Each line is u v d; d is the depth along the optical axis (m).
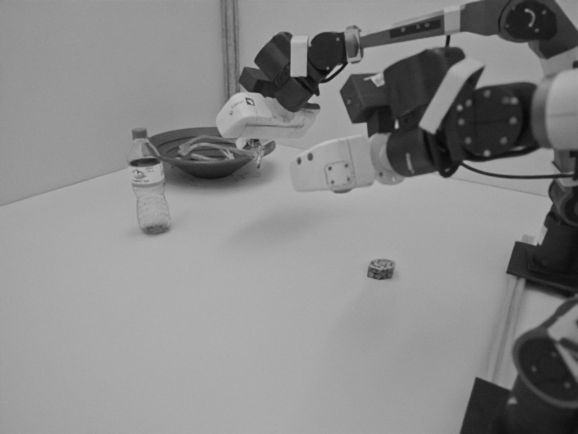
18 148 0.926
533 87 0.308
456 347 0.562
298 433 0.439
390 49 1.144
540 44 0.560
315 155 0.437
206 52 1.328
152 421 0.447
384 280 0.702
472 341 0.574
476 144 0.345
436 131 0.382
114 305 0.622
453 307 0.641
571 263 0.675
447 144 0.386
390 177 0.470
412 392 0.492
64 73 0.970
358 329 0.588
